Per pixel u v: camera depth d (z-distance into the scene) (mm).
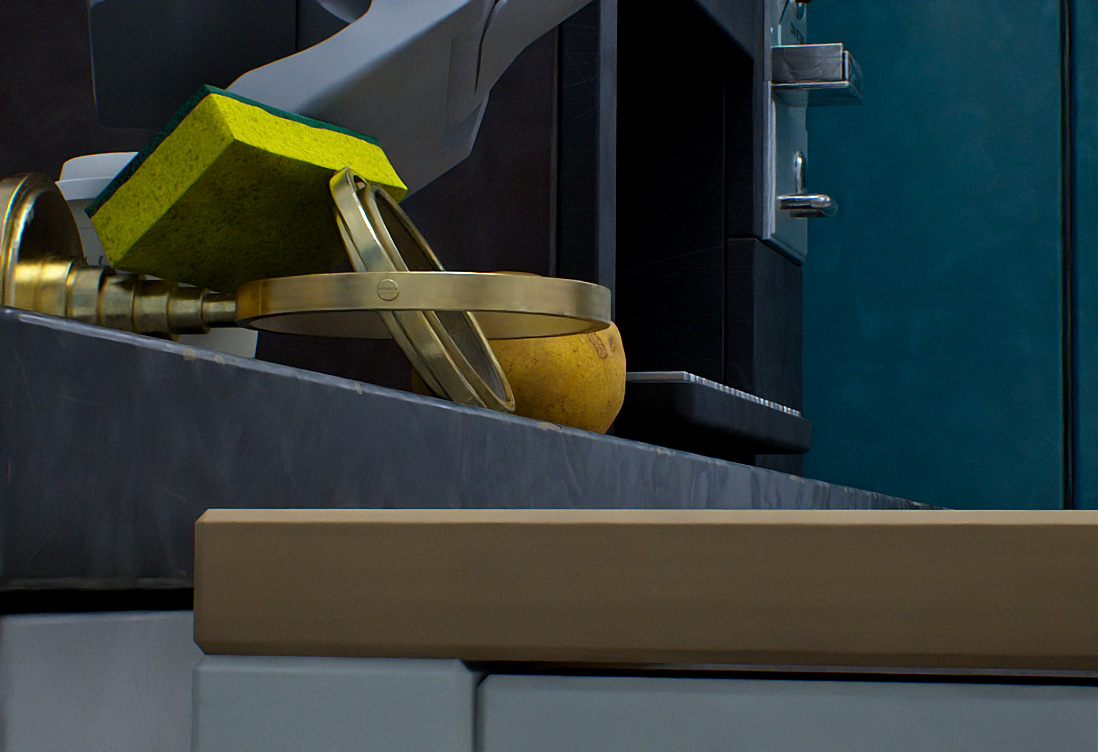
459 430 556
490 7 887
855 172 1650
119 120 908
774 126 1400
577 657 287
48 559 369
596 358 921
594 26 1058
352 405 492
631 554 286
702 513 285
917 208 1639
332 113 842
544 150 1059
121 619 400
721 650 282
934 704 277
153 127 914
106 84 892
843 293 1646
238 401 438
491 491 578
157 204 794
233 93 798
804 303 1652
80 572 379
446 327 843
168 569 409
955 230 1632
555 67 1061
